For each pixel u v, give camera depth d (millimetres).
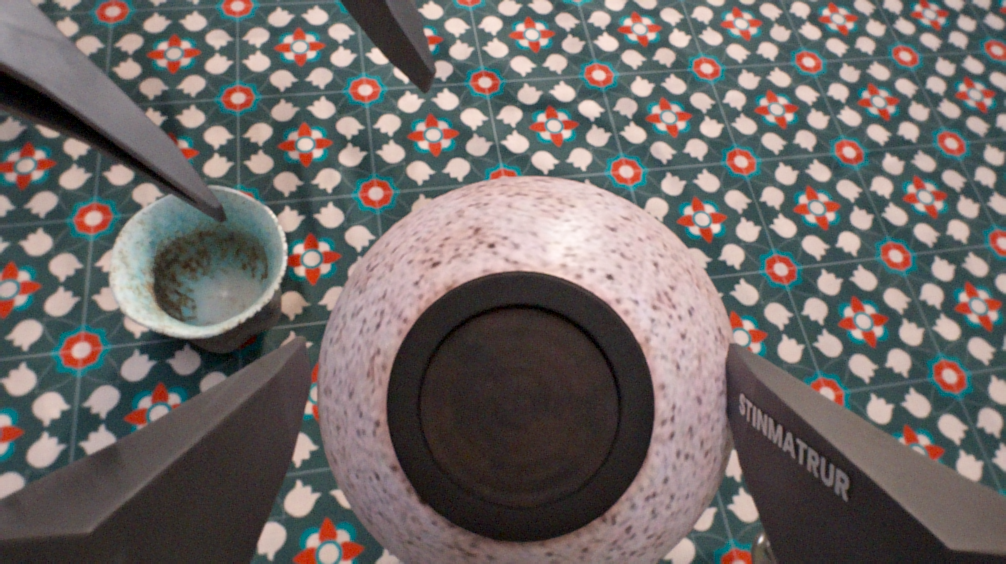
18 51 122
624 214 131
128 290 285
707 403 117
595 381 107
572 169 401
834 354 366
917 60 468
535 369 107
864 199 413
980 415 360
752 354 118
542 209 124
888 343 372
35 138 374
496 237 116
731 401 121
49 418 313
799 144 426
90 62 126
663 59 445
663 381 108
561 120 415
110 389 321
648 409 104
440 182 388
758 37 462
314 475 314
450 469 107
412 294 114
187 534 89
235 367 331
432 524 109
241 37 418
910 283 390
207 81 402
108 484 80
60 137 376
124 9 418
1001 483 345
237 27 421
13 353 324
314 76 411
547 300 106
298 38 422
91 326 333
